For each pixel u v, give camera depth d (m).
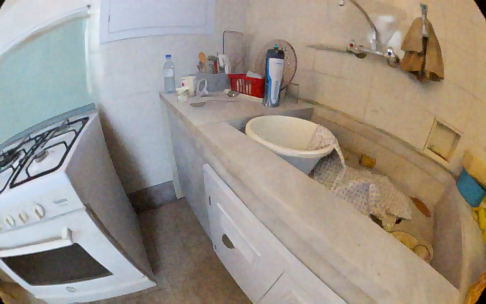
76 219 0.300
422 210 0.318
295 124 0.571
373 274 0.119
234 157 0.329
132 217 0.895
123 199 0.831
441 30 0.149
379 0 0.310
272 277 0.362
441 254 0.134
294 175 0.286
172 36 0.801
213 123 0.483
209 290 0.764
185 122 0.539
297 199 0.236
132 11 0.579
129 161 1.003
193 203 1.061
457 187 0.207
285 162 0.321
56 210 0.255
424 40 0.220
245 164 0.310
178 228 1.140
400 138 0.466
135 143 0.980
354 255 0.148
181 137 0.839
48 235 0.237
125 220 0.702
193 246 1.026
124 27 0.607
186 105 0.646
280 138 0.593
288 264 0.288
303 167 0.416
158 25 0.713
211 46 0.968
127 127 0.904
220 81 0.891
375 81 0.495
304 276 0.254
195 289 0.759
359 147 0.593
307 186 0.261
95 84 0.669
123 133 0.903
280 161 0.323
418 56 0.259
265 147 0.390
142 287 0.600
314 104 0.798
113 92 0.760
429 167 0.336
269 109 0.634
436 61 0.202
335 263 0.163
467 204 0.140
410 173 0.411
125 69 0.742
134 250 0.621
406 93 0.397
